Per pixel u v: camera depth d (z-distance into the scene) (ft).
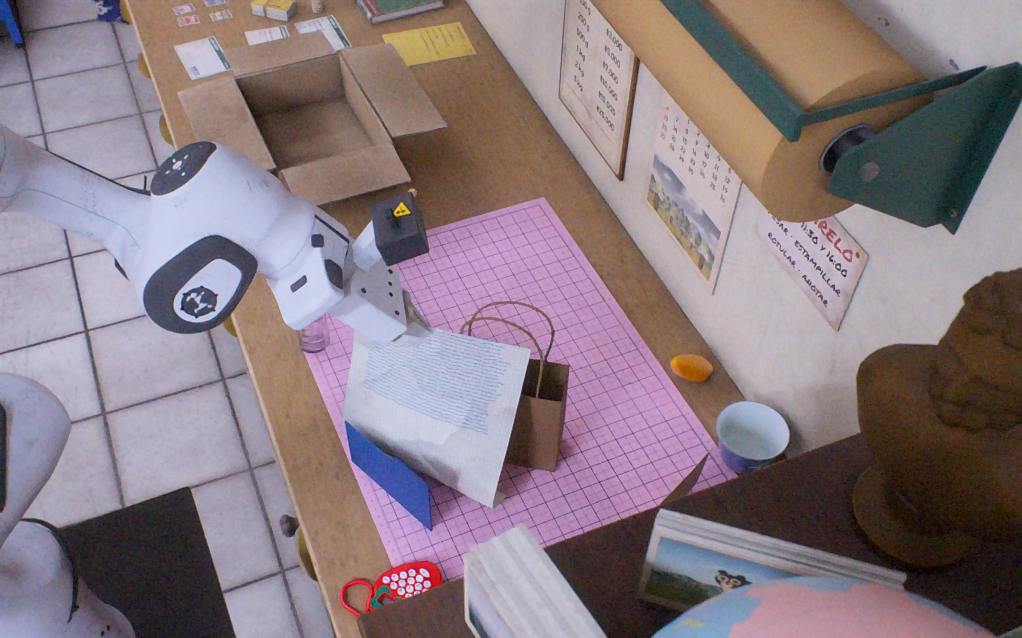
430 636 2.215
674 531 2.046
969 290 1.952
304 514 4.246
